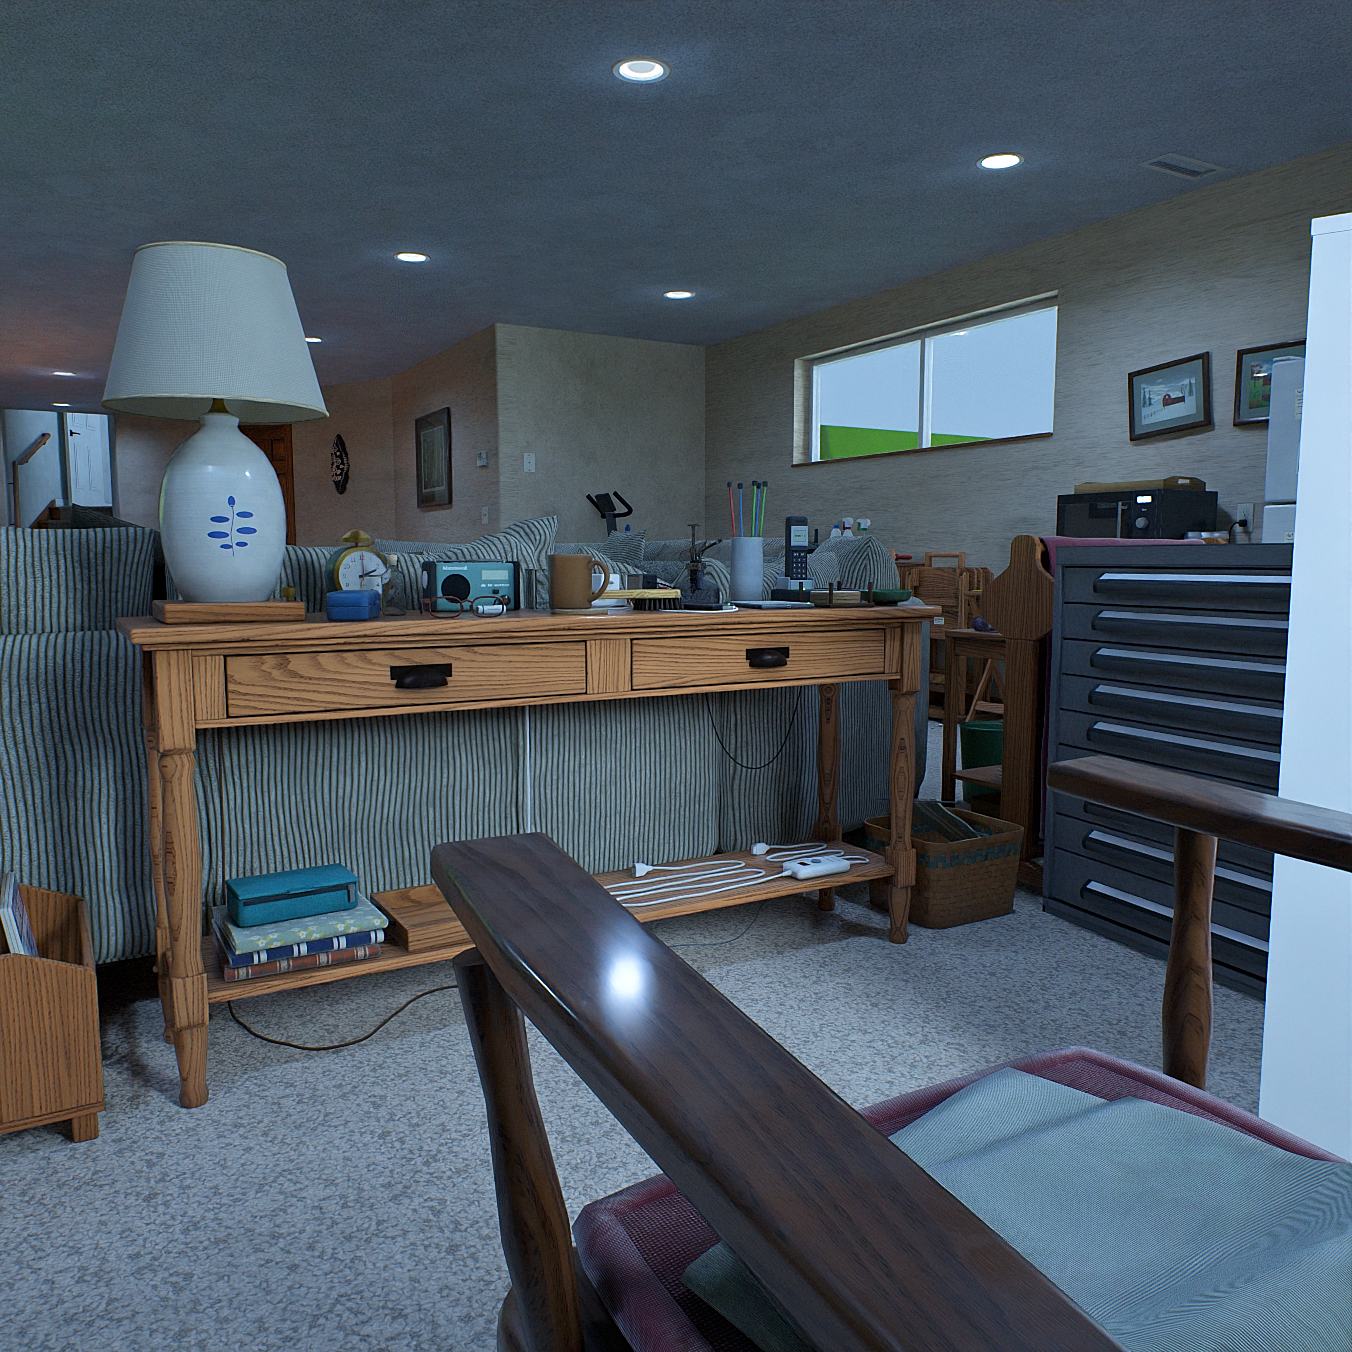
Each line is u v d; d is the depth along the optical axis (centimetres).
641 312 676.7
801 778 265.0
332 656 166.7
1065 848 246.9
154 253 156.2
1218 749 207.3
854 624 217.6
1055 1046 183.4
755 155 413.0
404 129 388.1
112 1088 168.8
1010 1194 54.9
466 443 766.7
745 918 248.6
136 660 188.1
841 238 520.1
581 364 739.2
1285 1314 41.4
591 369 743.2
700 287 614.2
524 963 42.2
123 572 194.9
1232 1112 68.3
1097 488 457.0
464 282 603.3
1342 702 126.3
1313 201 411.0
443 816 218.2
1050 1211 53.8
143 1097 166.0
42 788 182.3
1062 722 246.0
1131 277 480.3
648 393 766.7
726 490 772.5
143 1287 122.7
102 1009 198.3
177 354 153.4
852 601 215.0
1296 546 127.6
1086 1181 56.2
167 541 163.8
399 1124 158.1
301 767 203.3
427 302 650.5
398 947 182.1
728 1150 30.1
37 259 557.2
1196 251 453.0
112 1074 173.4
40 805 182.4
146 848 191.2
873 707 283.8
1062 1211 53.9
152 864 180.8
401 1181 143.6
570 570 189.1
